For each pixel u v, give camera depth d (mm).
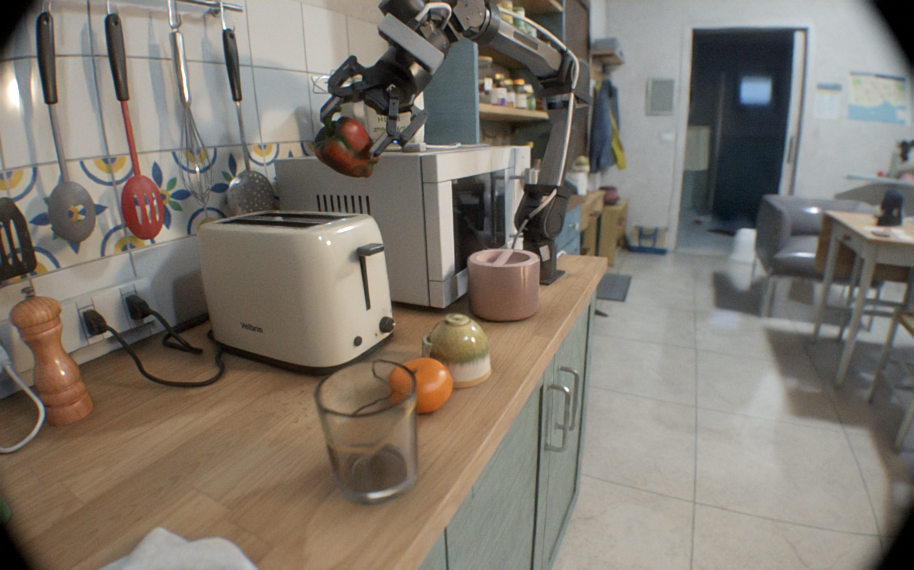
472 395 514
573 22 2915
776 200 2858
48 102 479
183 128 659
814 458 1479
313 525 340
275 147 892
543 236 871
